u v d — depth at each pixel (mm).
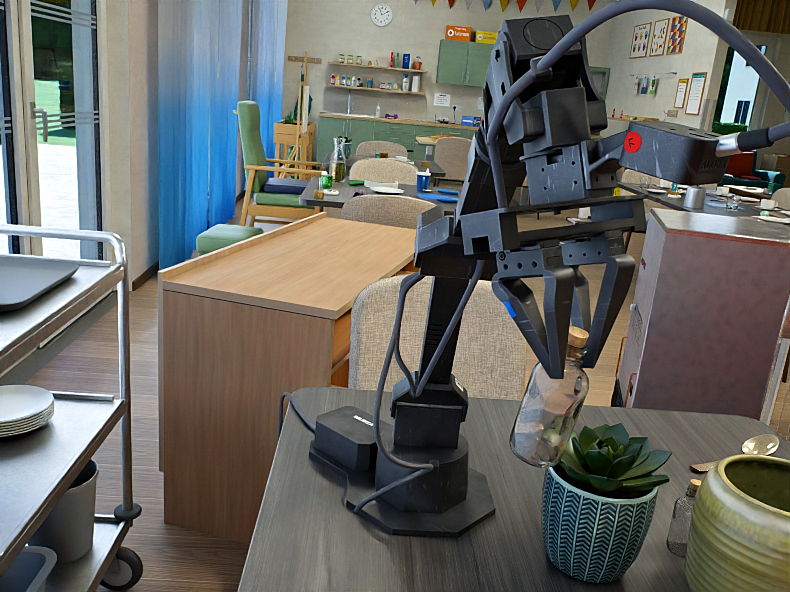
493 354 1787
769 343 1633
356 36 10618
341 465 1038
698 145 368
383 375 757
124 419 1735
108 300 4041
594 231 469
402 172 4617
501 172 521
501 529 934
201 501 2046
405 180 4617
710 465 1150
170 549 1989
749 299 1619
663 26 8764
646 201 6074
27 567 1456
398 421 951
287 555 845
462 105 10954
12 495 1306
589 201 433
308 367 1840
